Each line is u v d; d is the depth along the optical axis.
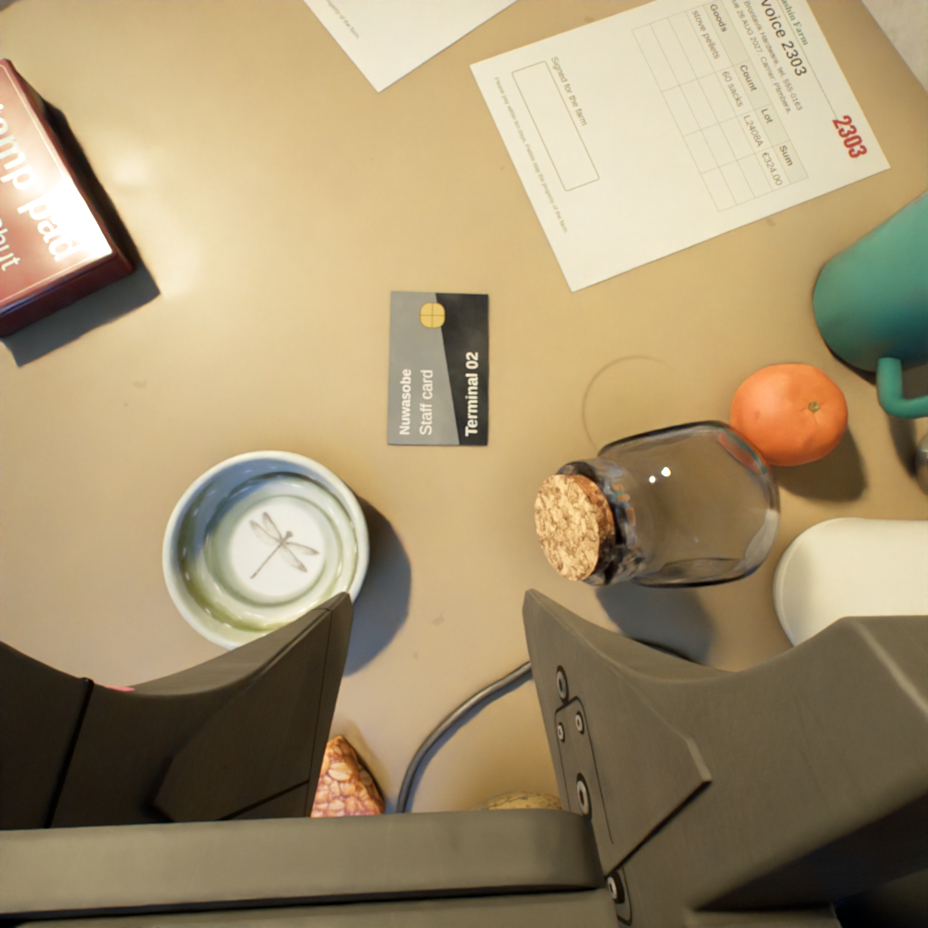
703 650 0.251
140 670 0.238
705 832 0.055
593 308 0.264
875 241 0.229
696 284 0.268
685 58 0.279
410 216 0.264
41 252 0.233
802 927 0.059
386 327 0.258
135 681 0.237
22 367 0.248
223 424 0.250
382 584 0.247
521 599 0.249
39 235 0.234
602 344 0.263
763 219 0.274
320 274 0.259
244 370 0.253
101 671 0.237
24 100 0.239
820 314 0.261
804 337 0.269
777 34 0.284
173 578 0.220
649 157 0.273
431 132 0.269
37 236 0.234
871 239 0.233
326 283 0.259
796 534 0.259
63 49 0.263
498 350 0.260
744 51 0.282
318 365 0.255
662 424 0.261
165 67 0.265
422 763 0.240
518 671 0.242
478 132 0.270
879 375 0.245
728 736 0.050
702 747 0.055
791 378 0.230
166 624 0.240
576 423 0.258
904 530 0.201
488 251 0.264
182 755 0.055
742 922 0.060
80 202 0.236
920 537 0.190
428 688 0.243
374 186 0.265
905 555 0.188
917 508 0.263
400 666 0.244
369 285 0.260
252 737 0.074
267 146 0.264
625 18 0.280
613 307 0.265
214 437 0.249
